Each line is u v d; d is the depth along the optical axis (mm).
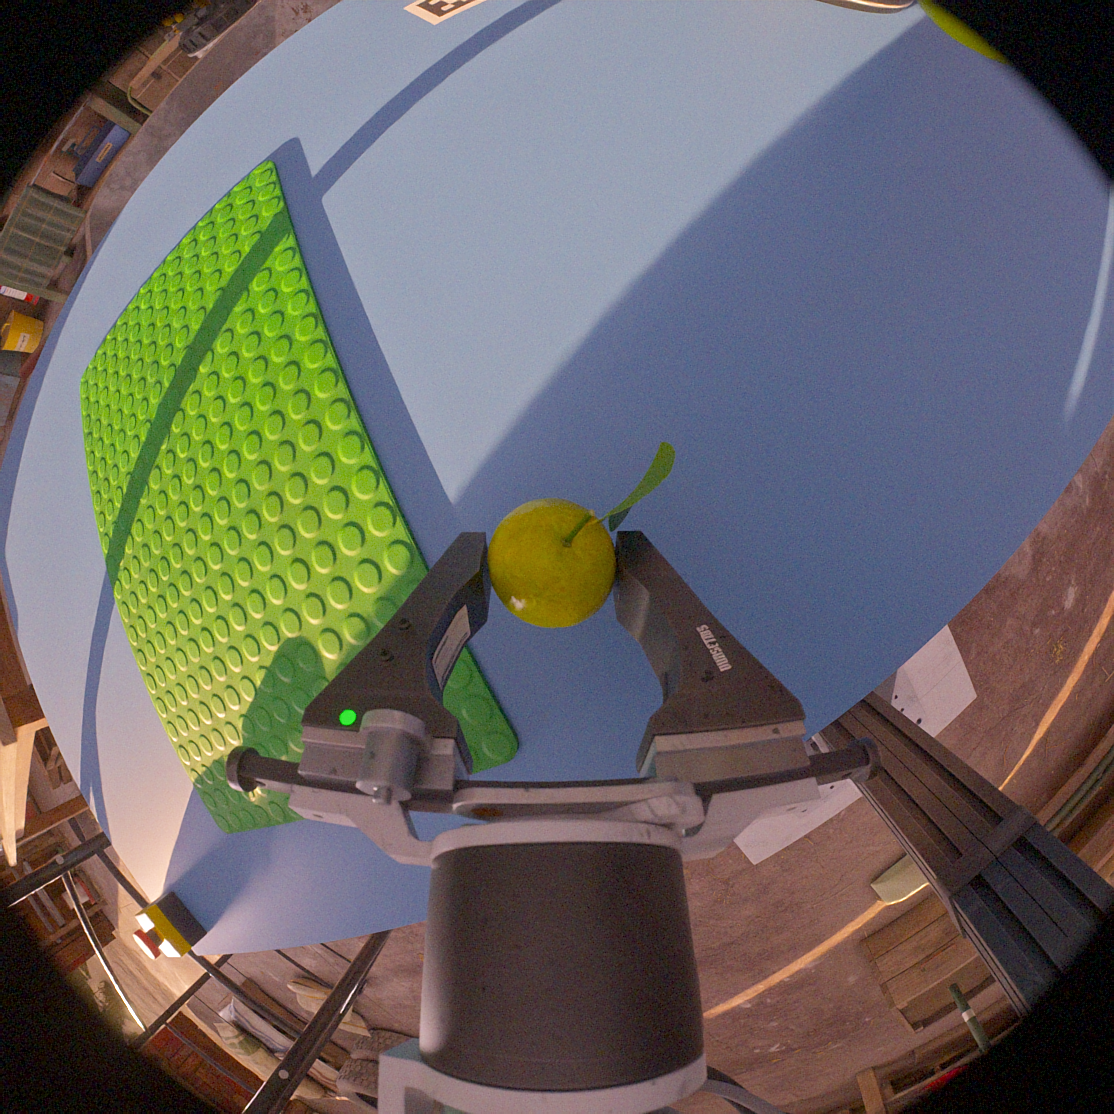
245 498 237
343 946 1173
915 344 179
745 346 194
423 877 240
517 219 206
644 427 204
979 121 144
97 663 292
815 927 907
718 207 190
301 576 233
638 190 195
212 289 237
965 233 164
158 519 254
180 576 252
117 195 493
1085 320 148
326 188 223
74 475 285
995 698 803
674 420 202
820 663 198
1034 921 78
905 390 182
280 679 241
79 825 1157
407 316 218
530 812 82
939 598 185
